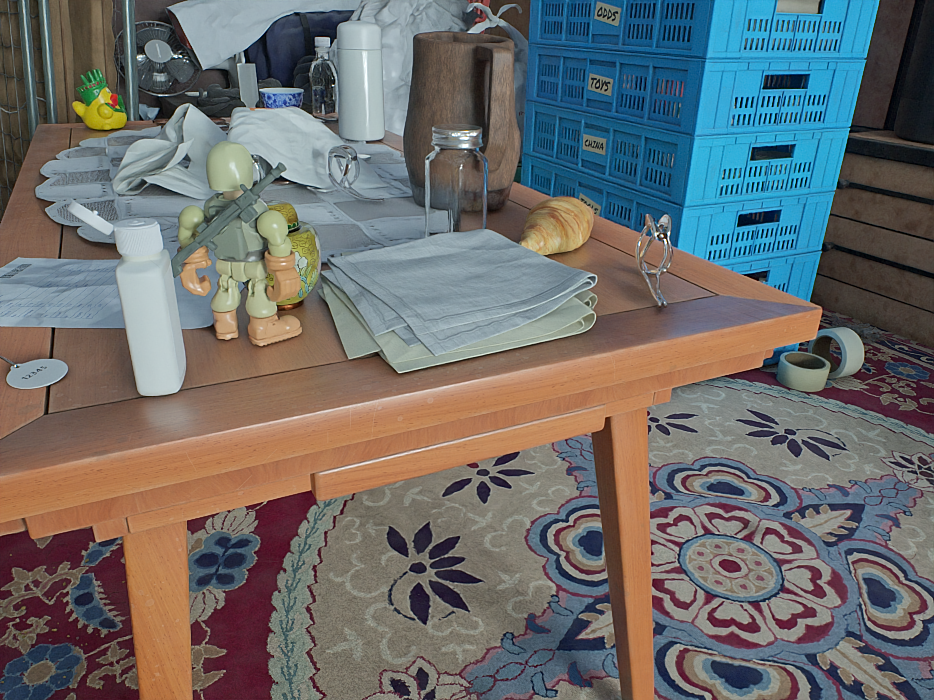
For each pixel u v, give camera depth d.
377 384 0.426
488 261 0.580
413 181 0.798
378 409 0.412
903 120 1.773
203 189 0.828
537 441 0.496
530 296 0.517
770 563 1.032
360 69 1.167
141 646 0.503
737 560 1.036
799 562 1.035
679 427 1.372
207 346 0.470
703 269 0.636
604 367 0.477
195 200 0.810
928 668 0.868
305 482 0.511
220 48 2.300
